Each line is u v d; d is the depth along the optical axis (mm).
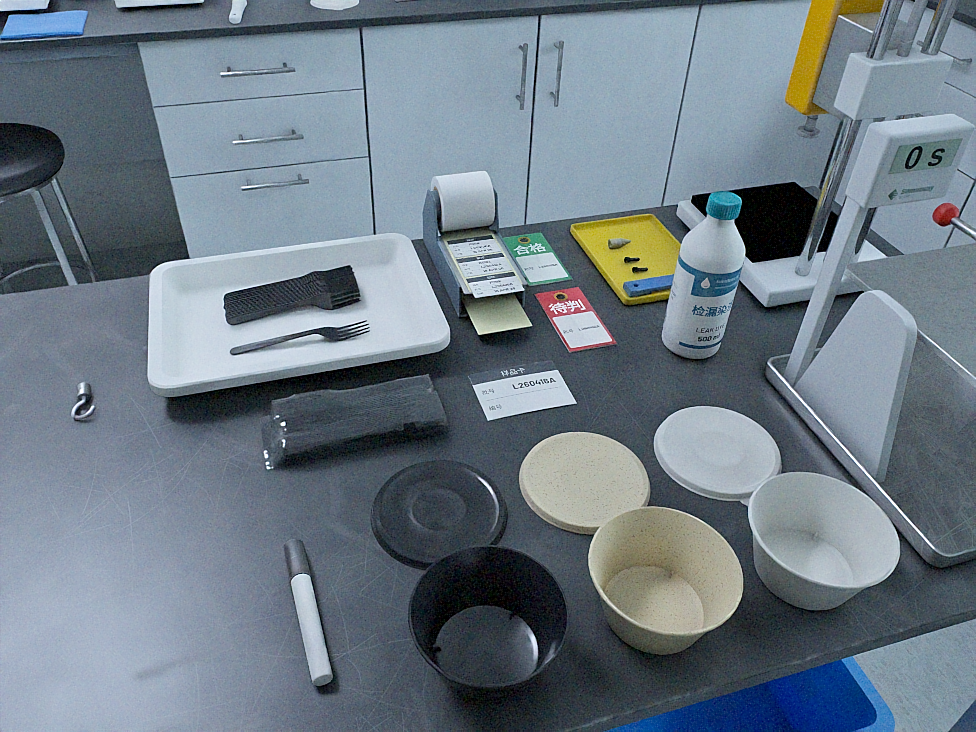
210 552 698
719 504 755
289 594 667
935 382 894
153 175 2558
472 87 2051
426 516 727
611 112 2215
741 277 1029
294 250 1003
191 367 879
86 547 698
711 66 2217
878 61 831
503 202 2295
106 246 2630
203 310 959
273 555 697
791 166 2526
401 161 2122
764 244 1039
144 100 2359
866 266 800
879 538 670
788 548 714
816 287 808
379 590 673
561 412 846
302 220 2144
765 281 994
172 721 583
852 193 716
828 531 715
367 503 744
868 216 975
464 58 1997
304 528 720
